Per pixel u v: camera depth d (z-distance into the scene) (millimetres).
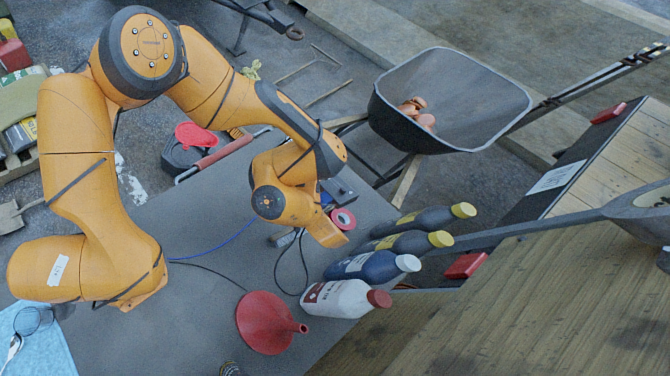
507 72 1919
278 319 559
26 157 1881
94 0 2876
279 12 1973
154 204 801
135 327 643
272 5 2044
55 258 343
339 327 652
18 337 613
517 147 1956
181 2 2894
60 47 2479
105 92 330
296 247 746
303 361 617
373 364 727
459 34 2032
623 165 1056
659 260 245
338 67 2426
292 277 707
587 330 311
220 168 868
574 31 1629
